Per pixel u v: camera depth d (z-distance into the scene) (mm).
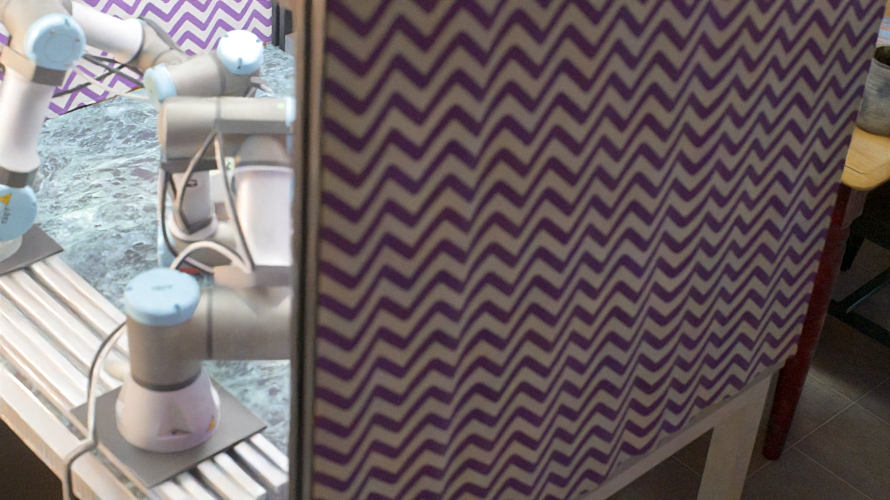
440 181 1416
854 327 3289
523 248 1574
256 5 2797
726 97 1708
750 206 1900
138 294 1800
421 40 1305
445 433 1640
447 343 1550
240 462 1918
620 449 1969
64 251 2280
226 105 1848
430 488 1663
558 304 1667
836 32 1826
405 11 1271
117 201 2398
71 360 2054
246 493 1851
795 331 2173
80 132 2556
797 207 1986
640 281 1776
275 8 2805
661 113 1630
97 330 2091
